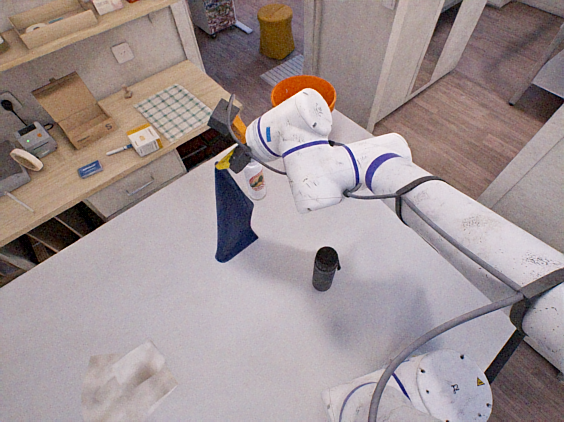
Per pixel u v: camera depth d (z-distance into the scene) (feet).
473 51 10.395
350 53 6.994
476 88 9.349
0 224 3.796
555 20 11.294
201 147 5.824
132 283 3.601
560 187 3.373
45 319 3.410
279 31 9.765
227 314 3.371
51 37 3.576
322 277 3.047
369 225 3.902
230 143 6.216
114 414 2.900
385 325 3.249
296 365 3.076
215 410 2.894
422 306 3.340
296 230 3.902
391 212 3.993
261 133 2.034
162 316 3.384
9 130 4.512
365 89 7.274
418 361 2.285
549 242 3.854
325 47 7.502
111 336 3.288
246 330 3.273
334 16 6.738
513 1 12.150
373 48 6.427
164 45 5.198
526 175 3.597
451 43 8.234
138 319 3.375
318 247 3.764
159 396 2.963
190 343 3.223
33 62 4.181
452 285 3.451
